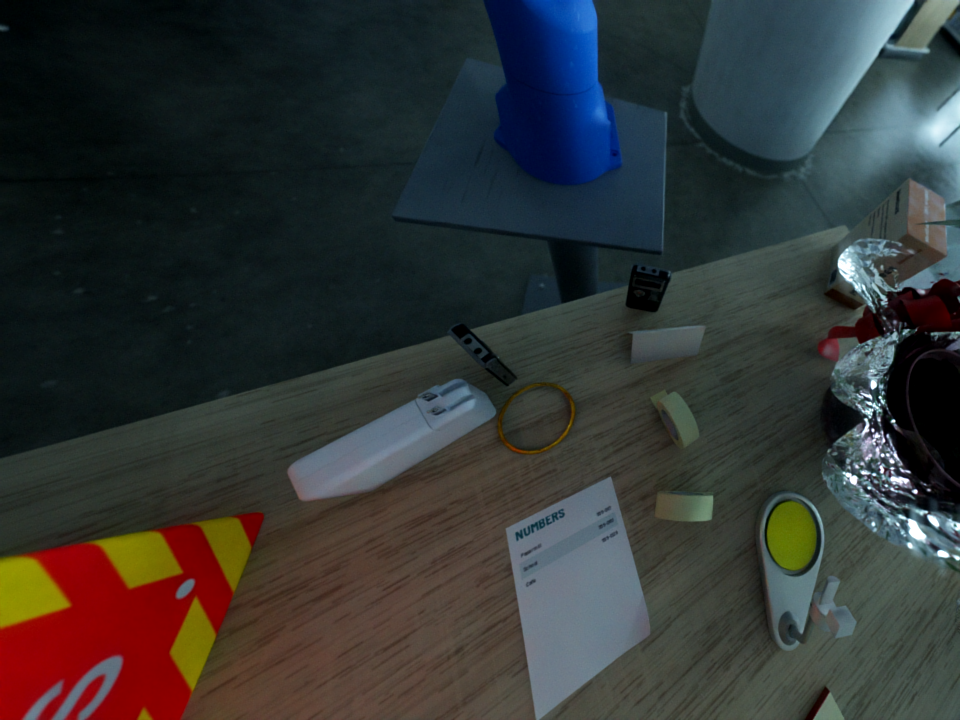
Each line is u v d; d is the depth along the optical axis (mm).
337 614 243
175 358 926
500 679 254
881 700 327
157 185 1075
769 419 411
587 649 274
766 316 476
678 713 277
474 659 254
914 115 3204
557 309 383
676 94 2133
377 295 1129
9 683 157
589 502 316
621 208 531
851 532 385
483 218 450
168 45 1264
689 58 2358
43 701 166
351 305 1094
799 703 305
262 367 968
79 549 171
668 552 320
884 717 322
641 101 1993
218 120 1207
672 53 2314
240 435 265
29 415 825
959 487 291
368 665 239
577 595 286
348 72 1446
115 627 183
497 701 250
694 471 357
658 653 288
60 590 166
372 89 1449
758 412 410
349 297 1102
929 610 377
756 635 315
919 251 402
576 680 266
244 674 224
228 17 1381
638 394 372
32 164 1014
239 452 261
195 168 1124
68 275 937
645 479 339
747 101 1718
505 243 1348
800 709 304
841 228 618
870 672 334
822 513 383
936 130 3221
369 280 1140
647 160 595
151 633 196
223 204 1105
